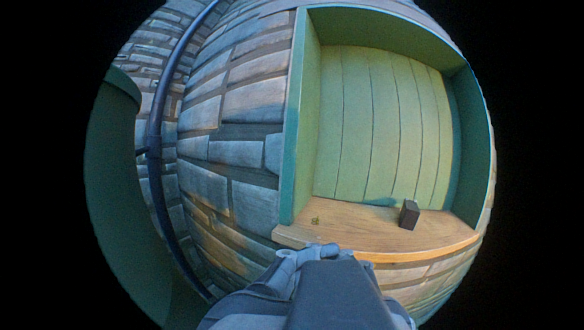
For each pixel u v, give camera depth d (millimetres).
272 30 213
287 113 216
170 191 438
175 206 466
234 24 259
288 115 216
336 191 392
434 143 230
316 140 377
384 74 273
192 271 414
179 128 415
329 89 360
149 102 256
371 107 317
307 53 208
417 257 110
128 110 56
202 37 335
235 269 370
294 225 247
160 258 96
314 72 277
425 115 233
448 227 120
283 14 184
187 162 405
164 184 405
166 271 90
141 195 114
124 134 58
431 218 201
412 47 138
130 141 80
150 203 322
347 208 337
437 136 219
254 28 224
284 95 220
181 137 424
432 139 233
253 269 321
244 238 310
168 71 241
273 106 227
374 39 211
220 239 375
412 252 118
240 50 249
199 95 345
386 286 165
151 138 269
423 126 245
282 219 244
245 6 236
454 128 163
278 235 217
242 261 337
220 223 350
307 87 234
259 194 261
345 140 365
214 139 317
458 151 164
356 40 253
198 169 361
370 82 303
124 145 62
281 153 229
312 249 84
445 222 148
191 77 386
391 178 317
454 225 108
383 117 306
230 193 311
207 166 343
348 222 260
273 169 241
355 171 363
